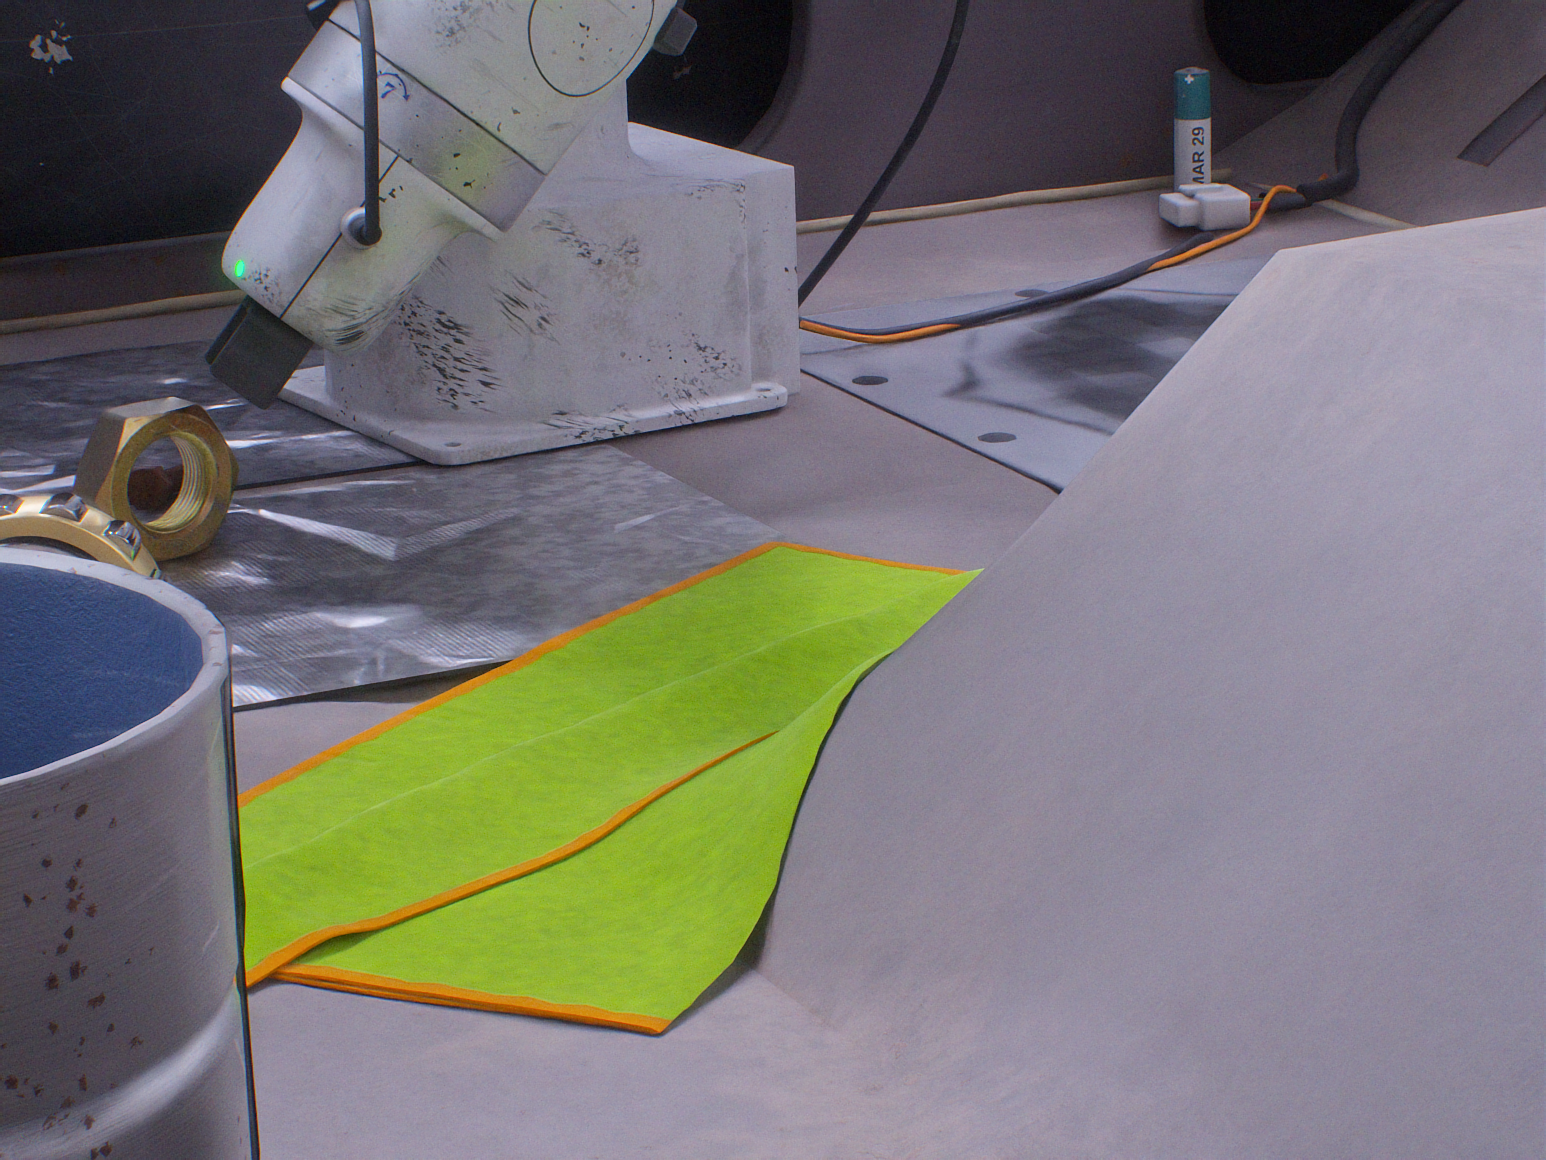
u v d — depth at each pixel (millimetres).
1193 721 948
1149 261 1664
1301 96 1873
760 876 1016
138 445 1311
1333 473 971
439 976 994
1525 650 888
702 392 1467
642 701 1154
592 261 1434
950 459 1420
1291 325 1019
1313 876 888
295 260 1288
